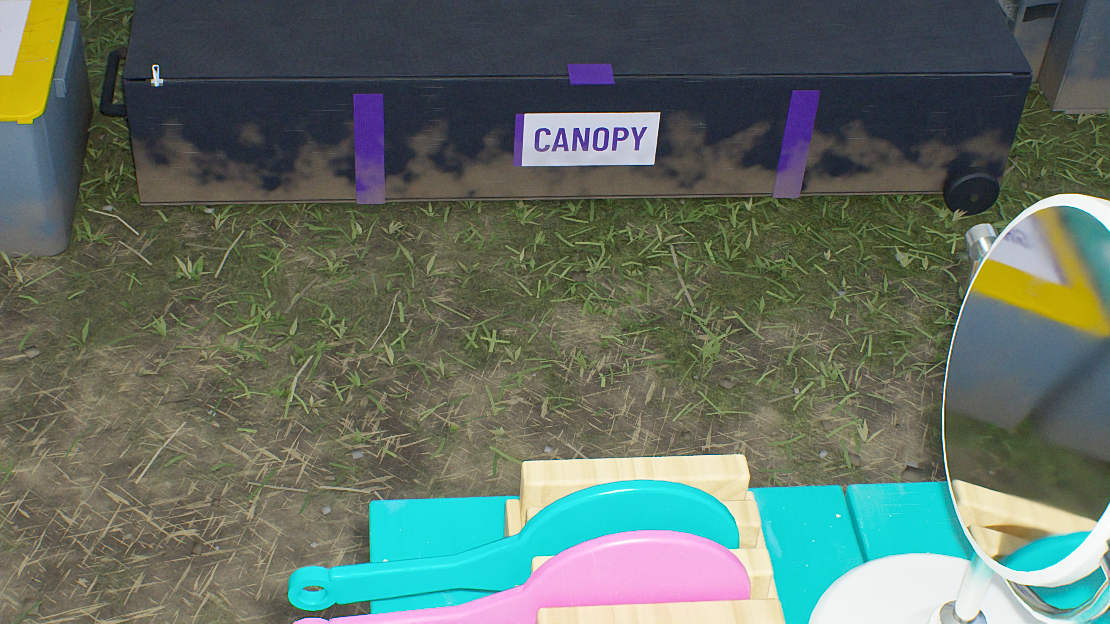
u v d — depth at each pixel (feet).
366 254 7.510
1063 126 8.555
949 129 7.686
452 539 3.200
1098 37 8.315
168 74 7.138
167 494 6.402
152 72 7.142
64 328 7.048
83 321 7.086
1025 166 8.281
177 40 7.332
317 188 7.583
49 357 6.915
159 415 6.706
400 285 7.368
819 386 7.040
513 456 6.647
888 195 7.989
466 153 7.525
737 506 2.977
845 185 7.860
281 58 7.273
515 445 6.692
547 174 7.650
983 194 7.856
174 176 7.462
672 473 3.027
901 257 7.660
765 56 7.496
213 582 6.103
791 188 7.833
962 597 2.881
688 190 7.792
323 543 6.266
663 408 6.892
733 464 3.052
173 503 6.370
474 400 6.867
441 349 7.080
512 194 7.711
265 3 7.592
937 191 7.945
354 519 6.361
